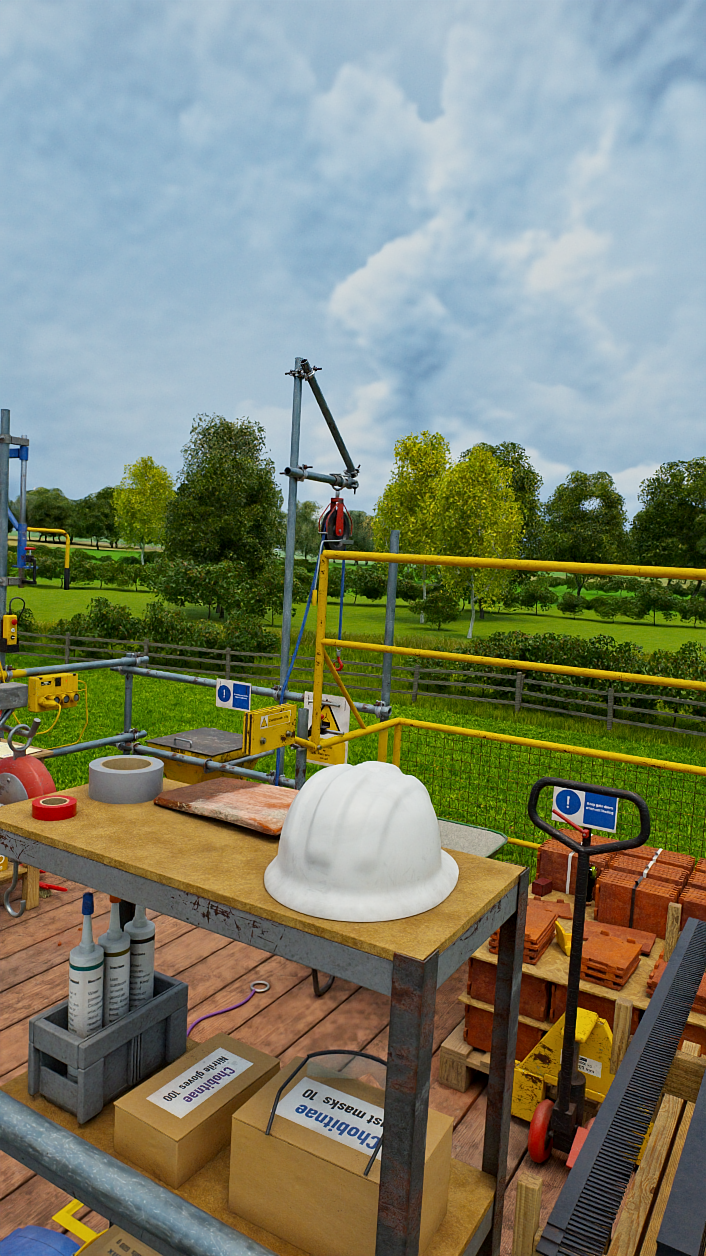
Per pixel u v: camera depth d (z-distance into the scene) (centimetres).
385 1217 84.9
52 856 110.0
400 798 95.1
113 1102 123.6
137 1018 124.5
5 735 1796.6
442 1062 290.4
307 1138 99.9
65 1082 119.8
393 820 92.9
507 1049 107.6
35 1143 108.8
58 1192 232.7
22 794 144.2
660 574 284.9
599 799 380.0
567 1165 234.0
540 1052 266.2
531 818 244.8
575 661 2383.7
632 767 1828.4
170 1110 112.3
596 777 1721.7
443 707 2413.2
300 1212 98.8
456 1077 287.8
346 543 509.3
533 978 277.4
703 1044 250.4
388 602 440.2
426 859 95.0
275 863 99.2
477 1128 269.2
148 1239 104.0
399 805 94.5
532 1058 267.7
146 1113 111.4
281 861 96.2
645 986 269.6
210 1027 318.6
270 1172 100.7
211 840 112.2
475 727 2175.9
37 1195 231.2
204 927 96.5
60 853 109.2
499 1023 111.6
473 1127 269.6
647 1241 136.7
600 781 1690.4
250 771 488.1
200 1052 125.8
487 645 2544.4
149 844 109.4
